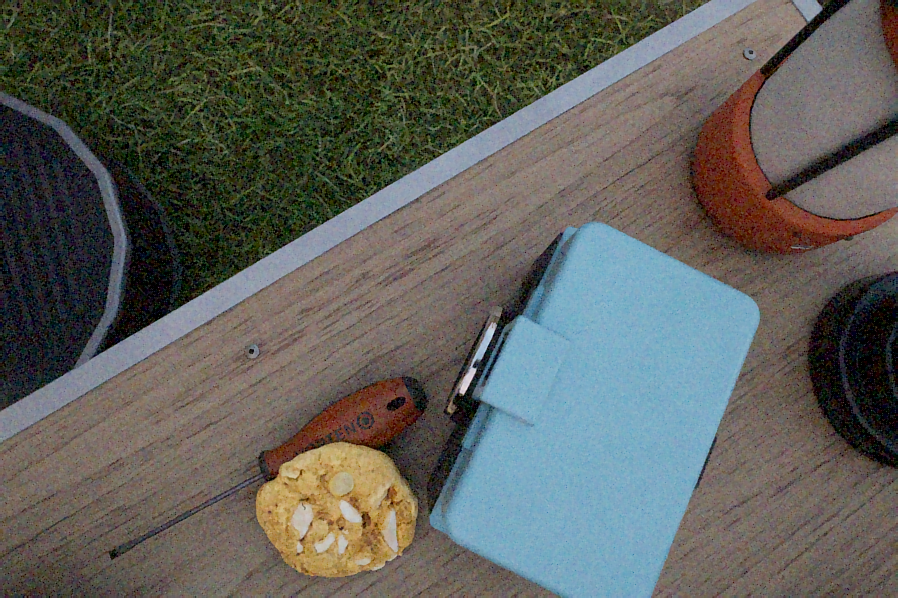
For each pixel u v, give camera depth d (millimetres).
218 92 1050
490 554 172
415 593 253
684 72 299
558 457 177
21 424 255
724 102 269
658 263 188
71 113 1046
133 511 253
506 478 175
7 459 254
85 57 1064
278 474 231
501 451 176
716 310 187
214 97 1064
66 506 252
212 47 1079
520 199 284
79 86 1055
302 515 229
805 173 213
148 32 1052
